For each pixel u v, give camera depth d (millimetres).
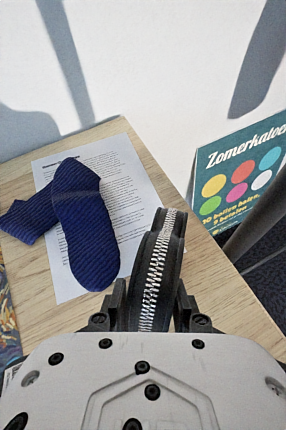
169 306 142
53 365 81
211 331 117
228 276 266
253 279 1004
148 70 383
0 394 96
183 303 138
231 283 262
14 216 307
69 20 283
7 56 283
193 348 88
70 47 304
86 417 65
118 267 274
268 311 938
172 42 363
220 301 253
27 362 84
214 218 979
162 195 326
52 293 269
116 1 291
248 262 1042
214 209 921
